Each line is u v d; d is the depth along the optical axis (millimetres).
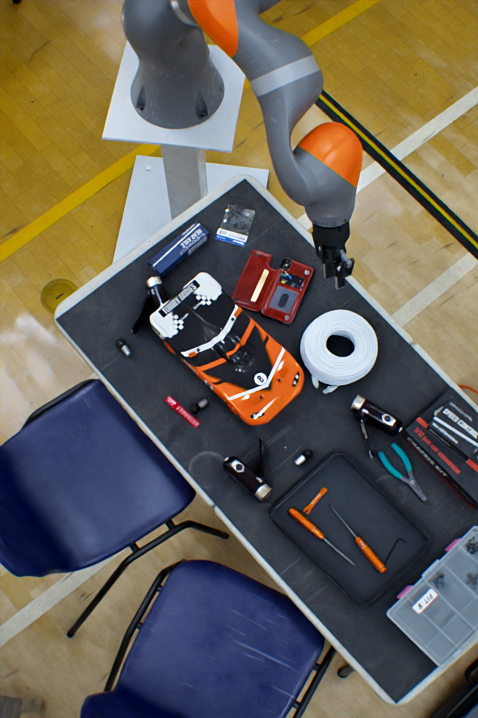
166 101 2538
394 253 3311
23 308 3252
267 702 2399
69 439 2635
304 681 2409
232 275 2471
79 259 3310
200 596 2484
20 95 3540
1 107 3523
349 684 2840
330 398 2362
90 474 2607
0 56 3603
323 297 2449
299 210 3367
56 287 3275
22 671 2854
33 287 3277
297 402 2359
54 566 2376
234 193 2548
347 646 2164
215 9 1882
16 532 2335
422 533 2230
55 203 3383
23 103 3527
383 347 2405
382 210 3366
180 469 2313
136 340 2414
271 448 2322
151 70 2442
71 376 3171
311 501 2272
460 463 2242
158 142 2600
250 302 2437
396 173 3406
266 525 2260
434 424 2230
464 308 3243
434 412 2284
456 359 3183
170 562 2969
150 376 2383
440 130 3475
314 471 2272
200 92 2543
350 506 2268
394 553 2229
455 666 2853
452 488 2281
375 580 2209
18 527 2374
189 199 3108
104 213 3368
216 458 2314
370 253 3311
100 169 3427
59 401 2704
